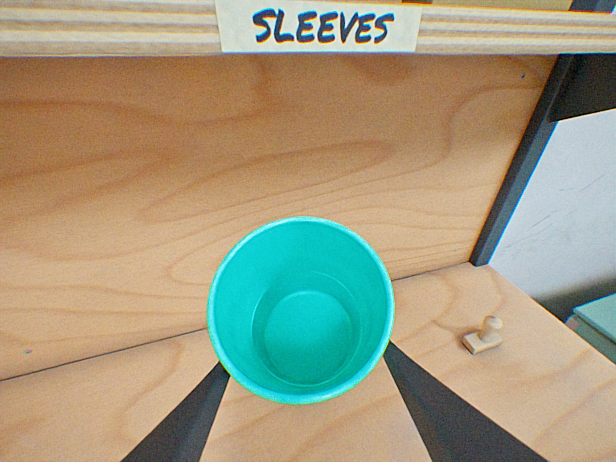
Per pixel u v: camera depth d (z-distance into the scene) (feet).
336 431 1.267
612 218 2.920
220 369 0.367
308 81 1.121
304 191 1.397
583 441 1.247
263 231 0.421
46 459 1.172
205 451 1.201
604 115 1.991
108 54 0.315
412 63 1.216
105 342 1.518
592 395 1.409
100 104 0.950
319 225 0.431
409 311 1.827
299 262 0.554
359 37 0.384
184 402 0.305
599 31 0.506
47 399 1.363
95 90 0.925
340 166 1.384
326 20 0.360
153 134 1.049
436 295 1.943
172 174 1.150
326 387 0.365
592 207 2.659
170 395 1.385
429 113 1.381
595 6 1.271
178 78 0.979
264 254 0.474
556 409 1.354
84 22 0.293
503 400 1.384
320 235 0.456
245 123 1.132
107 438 1.235
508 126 1.593
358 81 1.184
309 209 1.467
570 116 1.477
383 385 1.437
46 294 1.260
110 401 1.359
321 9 0.352
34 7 0.276
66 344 1.444
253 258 0.457
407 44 0.409
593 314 2.565
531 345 1.635
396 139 1.402
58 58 0.856
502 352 1.596
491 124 1.545
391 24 0.387
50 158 0.988
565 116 1.498
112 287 1.348
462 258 2.195
